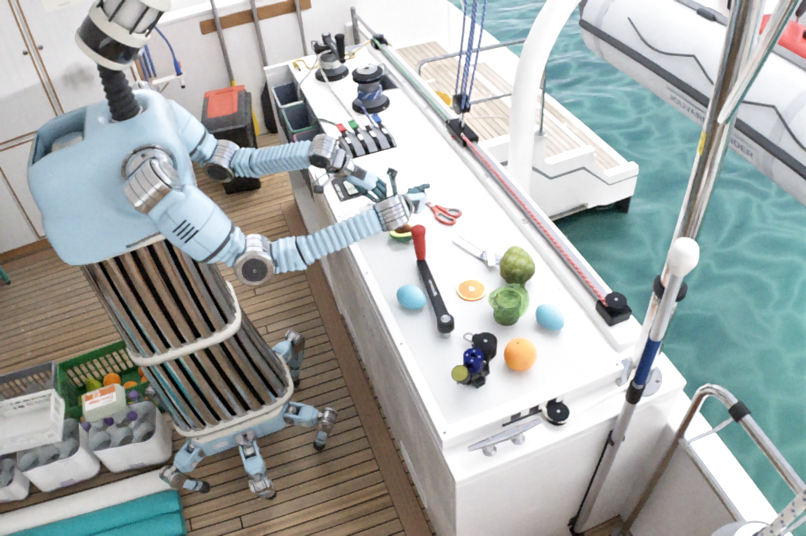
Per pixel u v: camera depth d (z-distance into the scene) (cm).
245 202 330.6
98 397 193.2
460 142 203.4
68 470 201.3
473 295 151.9
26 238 307.7
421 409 135.0
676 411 147.6
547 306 140.2
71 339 265.4
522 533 161.9
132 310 149.3
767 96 177.3
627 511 181.7
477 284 154.5
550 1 180.9
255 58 347.8
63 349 261.1
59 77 260.9
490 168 186.2
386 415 210.3
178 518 192.3
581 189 400.9
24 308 283.1
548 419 128.6
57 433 187.7
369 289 158.0
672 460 147.9
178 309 155.2
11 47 242.2
